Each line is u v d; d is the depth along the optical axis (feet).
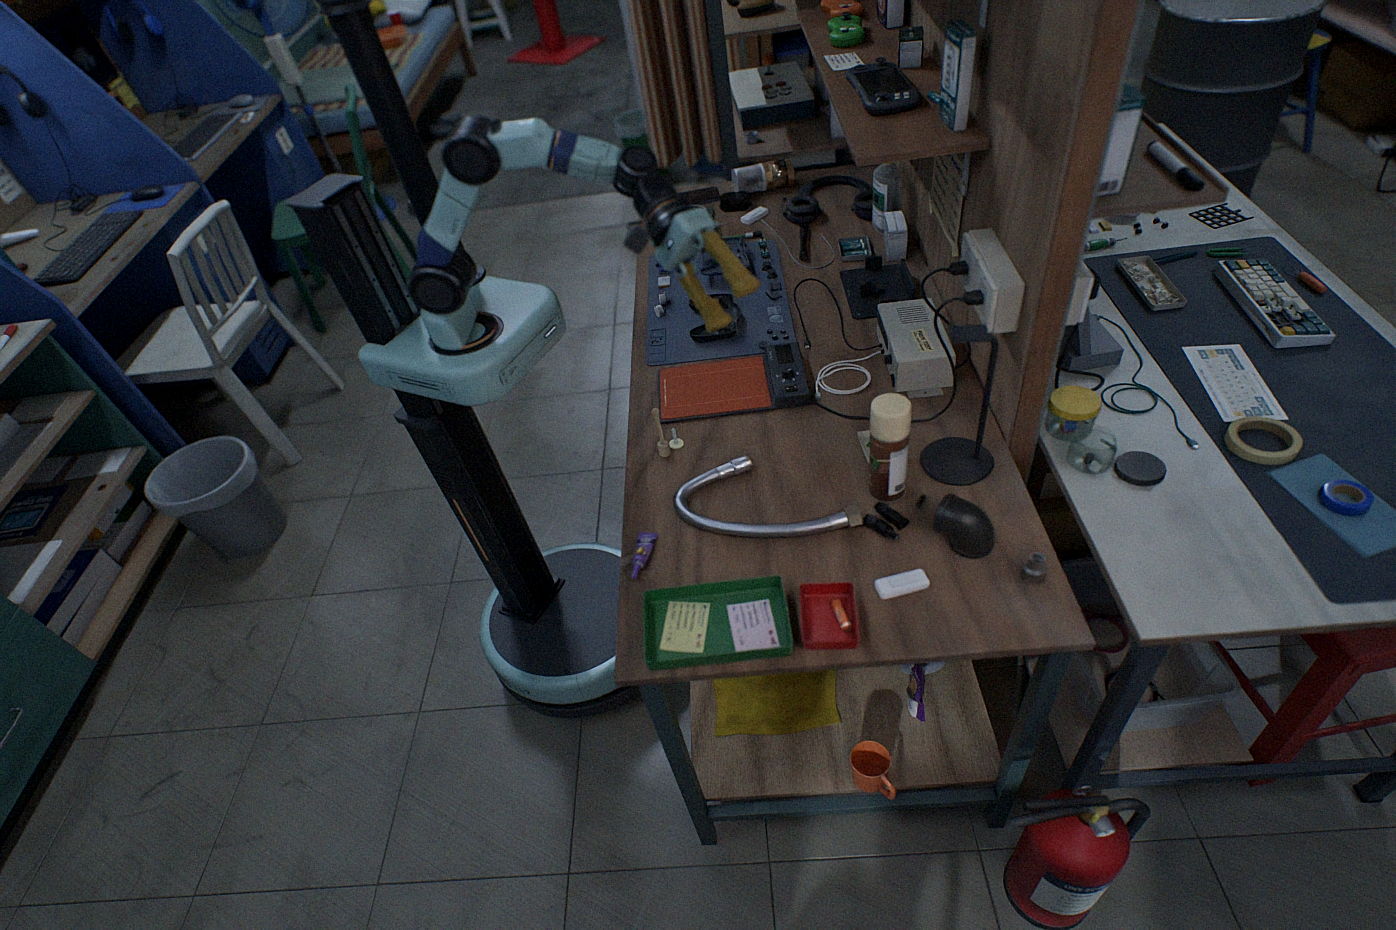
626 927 5.124
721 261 3.221
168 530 8.030
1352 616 3.383
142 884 5.770
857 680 5.522
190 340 8.438
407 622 7.127
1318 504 3.788
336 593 7.495
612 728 6.119
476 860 5.556
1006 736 5.654
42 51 7.975
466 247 12.070
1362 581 3.480
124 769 6.464
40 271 7.842
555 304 4.281
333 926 5.381
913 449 4.431
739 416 4.828
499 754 6.097
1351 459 3.956
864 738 5.223
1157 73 9.135
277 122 10.956
